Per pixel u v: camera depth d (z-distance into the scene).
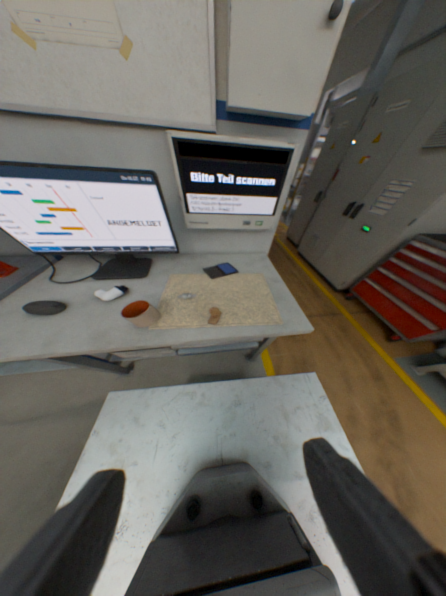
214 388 0.371
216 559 0.157
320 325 1.461
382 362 1.210
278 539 0.171
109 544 0.061
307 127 0.474
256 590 0.130
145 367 1.079
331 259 1.843
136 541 0.218
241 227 0.682
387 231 1.239
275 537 0.173
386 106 1.188
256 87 0.365
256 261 0.811
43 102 0.373
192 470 0.271
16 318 0.455
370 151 1.325
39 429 0.810
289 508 0.244
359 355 1.245
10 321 0.446
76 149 0.454
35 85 0.353
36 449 0.755
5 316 0.458
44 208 0.435
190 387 0.370
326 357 1.215
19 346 0.392
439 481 0.752
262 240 0.820
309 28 0.312
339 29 0.346
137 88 0.372
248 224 0.671
